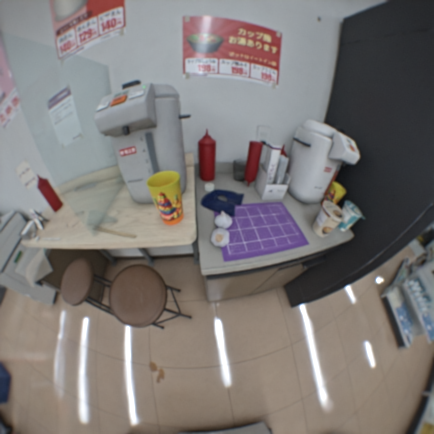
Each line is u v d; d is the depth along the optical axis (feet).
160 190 0.833
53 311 1.864
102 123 0.510
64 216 1.195
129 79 0.850
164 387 1.437
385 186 0.702
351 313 2.317
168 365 1.932
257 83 1.130
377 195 0.851
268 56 0.779
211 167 1.805
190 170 1.891
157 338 2.437
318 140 1.044
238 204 1.573
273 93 1.229
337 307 2.651
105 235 1.019
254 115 1.512
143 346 2.198
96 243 0.953
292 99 1.263
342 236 1.237
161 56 0.722
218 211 1.477
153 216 1.205
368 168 0.914
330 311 2.632
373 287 2.640
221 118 1.532
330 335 2.072
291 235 1.259
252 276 1.758
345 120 1.006
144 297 1.493
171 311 1.966
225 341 2.505
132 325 1.200
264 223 1.375
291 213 1.511
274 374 1.680
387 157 0.572
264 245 1.180
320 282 2.011
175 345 2.365
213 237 1.106
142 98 0.486
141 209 1.276
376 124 0.548
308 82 0.981
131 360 1.816
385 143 0.534
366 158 0.901
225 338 2.564
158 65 0.815
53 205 1.187
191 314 3.014
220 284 1.822
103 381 1.047
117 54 0.503
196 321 2.883
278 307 3.070
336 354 1.546
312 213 1.529
